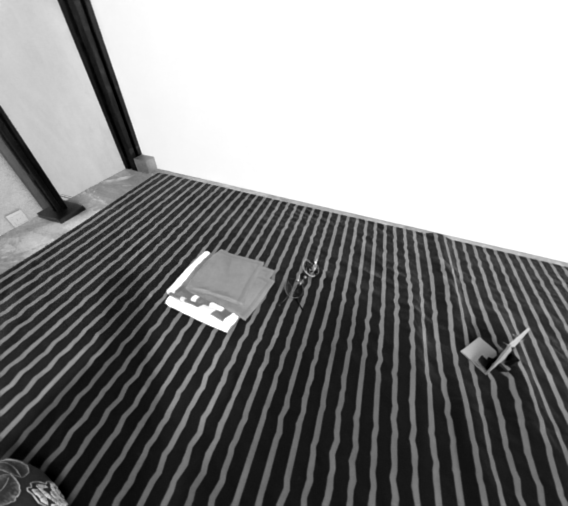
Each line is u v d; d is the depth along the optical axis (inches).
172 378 12.36
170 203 23.13
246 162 23.96
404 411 12.03
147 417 11.13
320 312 15.73
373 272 18.58
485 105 15.94
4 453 9.94
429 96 16.49
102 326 14.05
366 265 19.06
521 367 13.67
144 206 22.51
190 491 9.53
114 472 9.77
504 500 9.96
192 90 20.94
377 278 18.17
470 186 19.39
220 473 9.96
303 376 12.87
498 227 20.84
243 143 22.74
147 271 17.13
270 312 15.48
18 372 12.07
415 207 21.86
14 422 10.67
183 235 20.06
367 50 15.90
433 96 16.43
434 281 18.19
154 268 17.37
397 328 15.14
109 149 38.63
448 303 16.44
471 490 9.99
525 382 12.98
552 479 10.54
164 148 25.77
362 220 23.34
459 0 13.42
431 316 16.10
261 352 13.62
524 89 14.93
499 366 13.60
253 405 11.76
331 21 15.50
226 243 19.73
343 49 16.22
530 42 13.64
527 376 13.32
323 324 15.13
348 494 9.79
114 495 9.32
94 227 20.00
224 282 16.27
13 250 17.69
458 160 18.45
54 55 30.96
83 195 23.13
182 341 13.75
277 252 19.40
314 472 10.19
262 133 21.58
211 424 11.11
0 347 12.84
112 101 22.40
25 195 48.30
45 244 18.33
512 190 18.69
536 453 11.11
